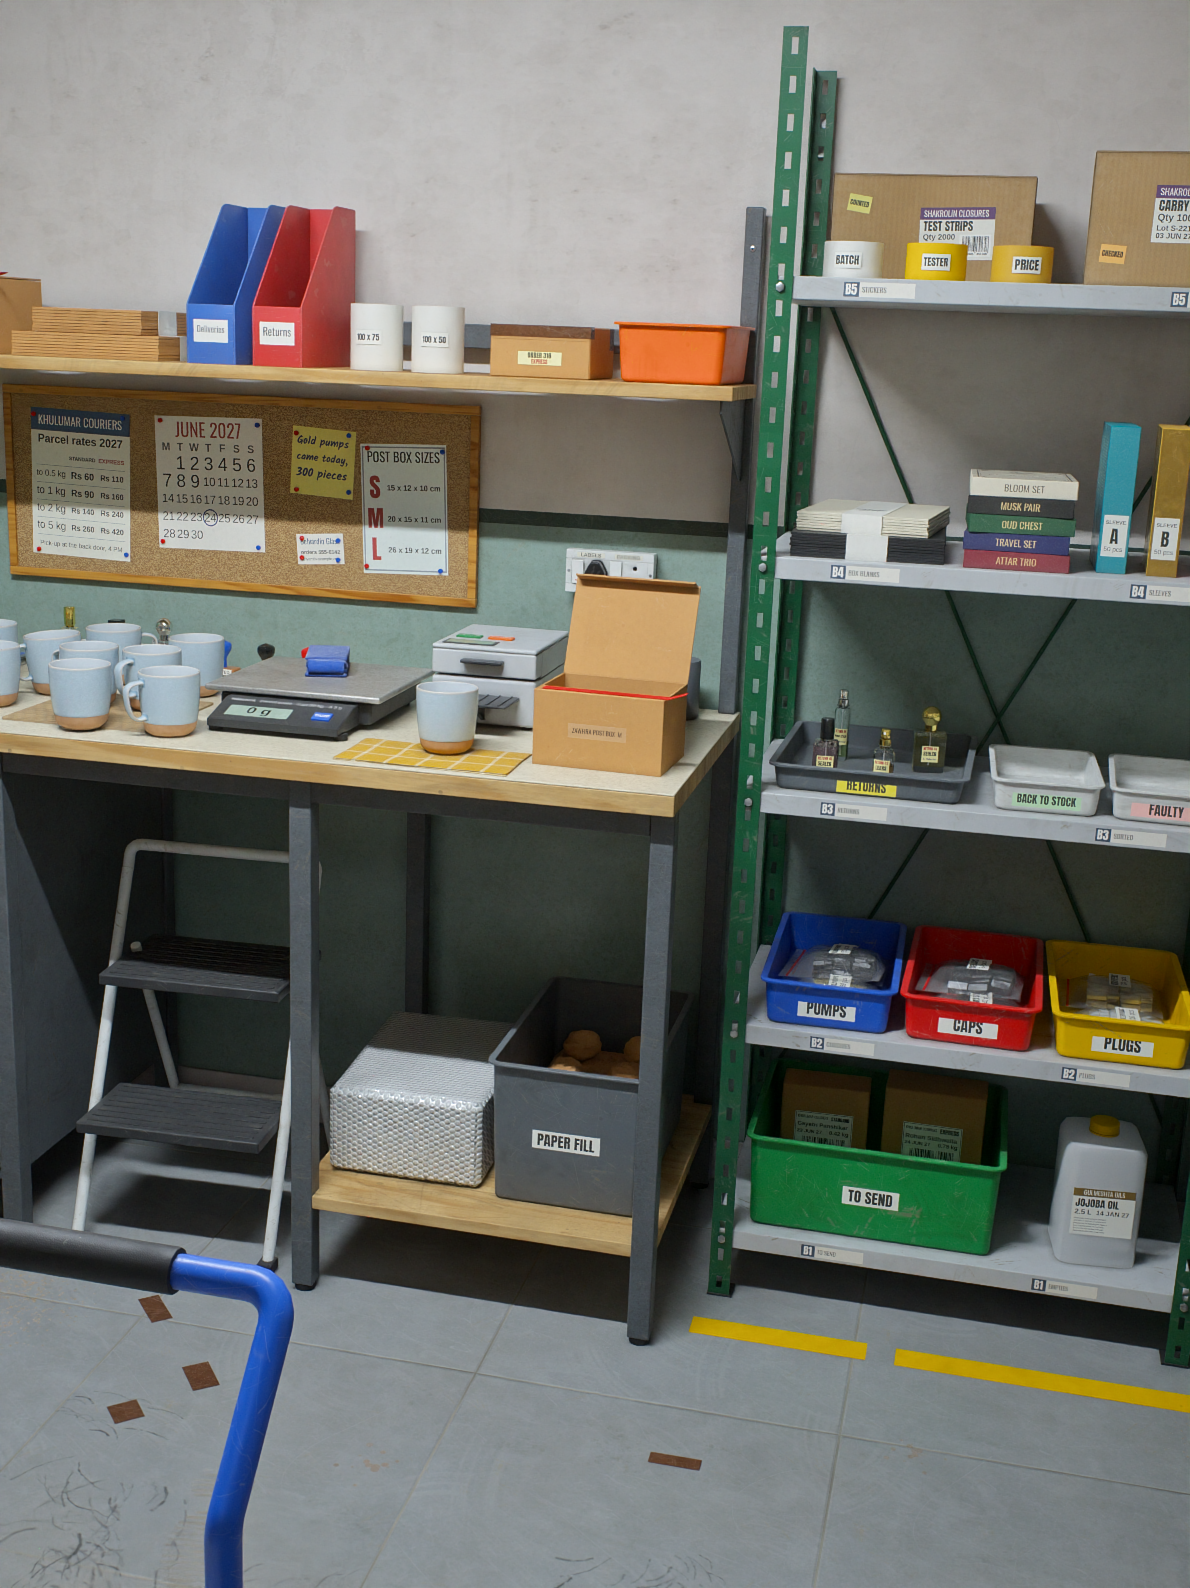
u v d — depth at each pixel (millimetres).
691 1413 2582
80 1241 1079
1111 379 2829
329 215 3000
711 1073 3208
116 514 3271
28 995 2927
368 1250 3005
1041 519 2529
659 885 2562
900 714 3033
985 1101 2966
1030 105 2762
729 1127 2830
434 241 3027
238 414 3171
